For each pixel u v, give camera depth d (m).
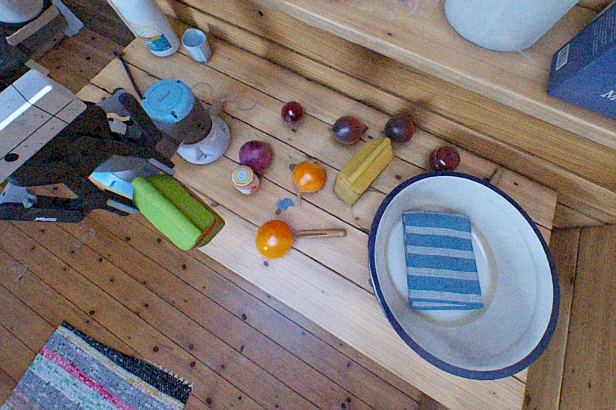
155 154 0.295
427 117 0.663
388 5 0.329
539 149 0.570
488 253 0.584
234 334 1.117
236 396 1.038
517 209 0.525
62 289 1.176
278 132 0.706
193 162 0.659
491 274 0.568
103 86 0.758
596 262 0.649
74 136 0.232
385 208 0.523
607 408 0.504
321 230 0.598
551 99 0.277
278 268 0.577
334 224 0.614
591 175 0.560
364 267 0.579
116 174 0.458
